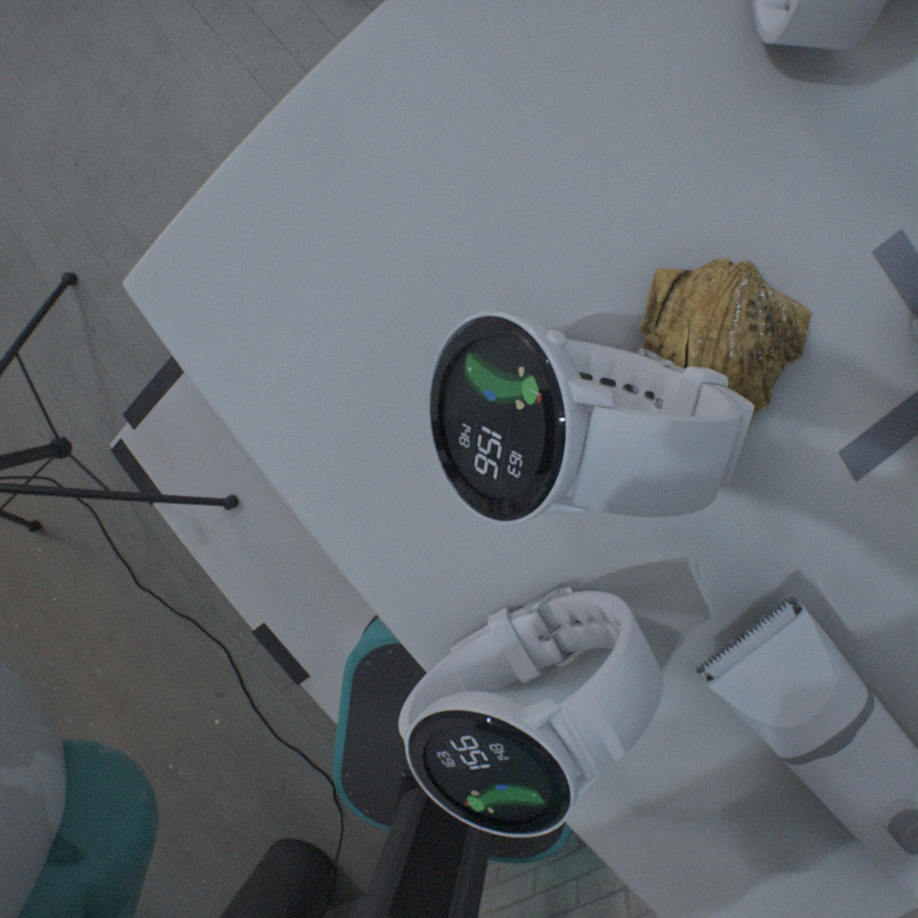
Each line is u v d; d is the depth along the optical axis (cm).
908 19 13.2
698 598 17.9
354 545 19.4
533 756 11.8
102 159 102.6
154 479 115.3
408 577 19.4
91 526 121.3
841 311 15.4
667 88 14.9
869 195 14.5
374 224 17.1
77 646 130.5
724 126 14.9
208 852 139.3
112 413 114.0
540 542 18.3
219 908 145.1
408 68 15.9
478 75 15.6
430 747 13.2
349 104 16.4
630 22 14.6
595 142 15.6
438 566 19.1
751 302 14.2
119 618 125.6
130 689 130.1
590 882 92.6
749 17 14.0
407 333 17.6
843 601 17.1
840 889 19.5
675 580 17.9
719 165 15.1
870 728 15.0
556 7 14.8
